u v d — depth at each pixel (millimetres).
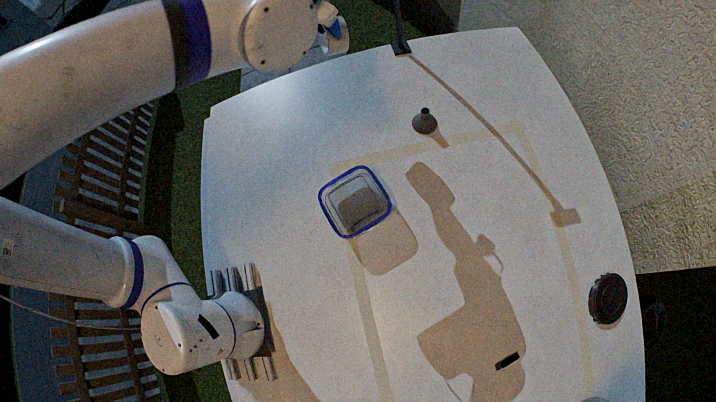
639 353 440
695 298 944
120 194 1671
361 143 775
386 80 827
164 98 2349
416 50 849
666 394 791
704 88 238
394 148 754
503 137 713
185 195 1892
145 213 1938
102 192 1491
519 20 907
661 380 851
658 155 448
